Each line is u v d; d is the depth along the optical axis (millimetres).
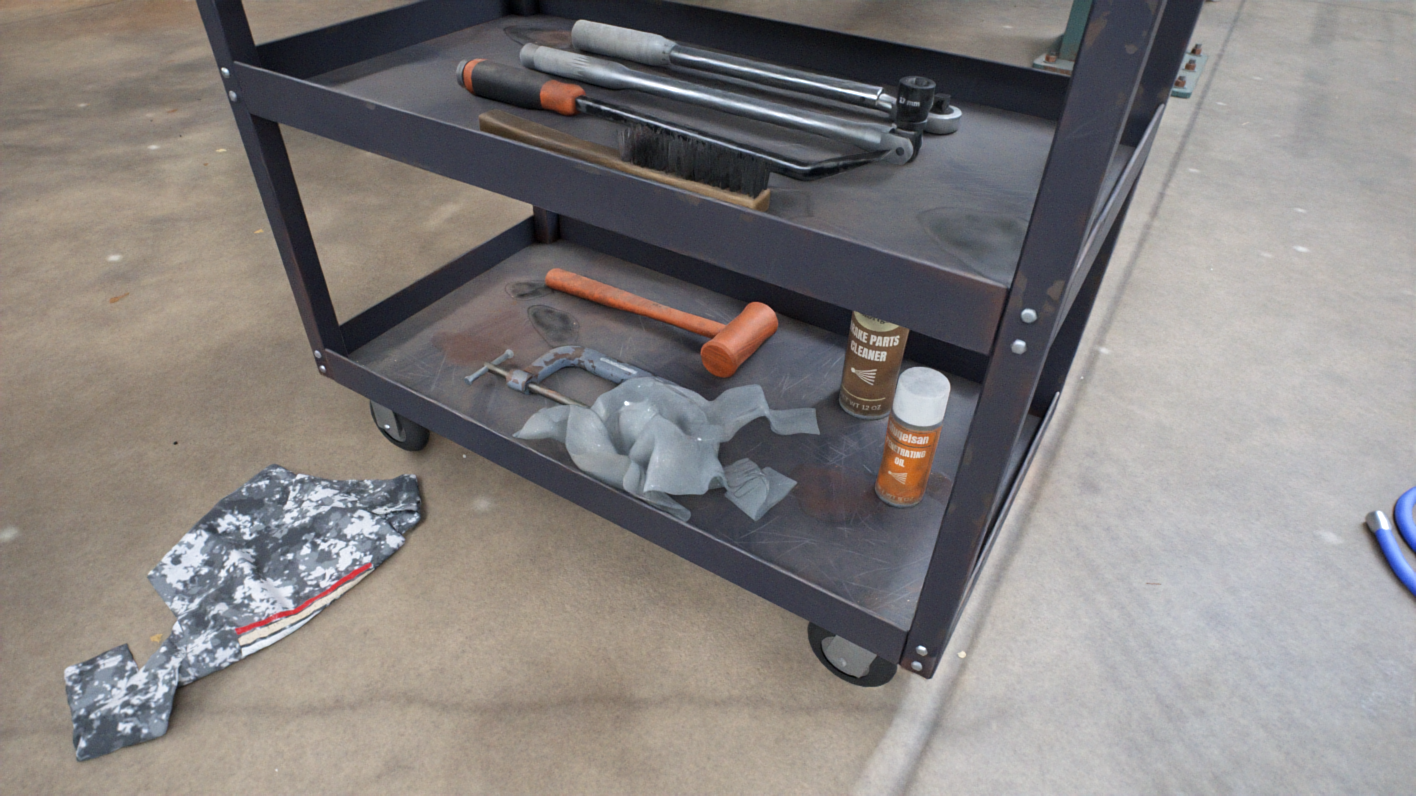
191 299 1408
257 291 1432
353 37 906
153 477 1075
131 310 1378
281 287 1443
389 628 904
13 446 1114
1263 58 2681
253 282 1454
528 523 1029
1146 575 985
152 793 757
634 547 1003
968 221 648
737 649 894
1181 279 1537
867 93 809
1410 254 1640
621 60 944
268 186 862
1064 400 1244
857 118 817
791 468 913
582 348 1046
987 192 691
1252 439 1184
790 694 853
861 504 872
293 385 1231
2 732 799
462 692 846
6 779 764
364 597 935
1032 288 476
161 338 1317
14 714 814
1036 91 823
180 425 1155
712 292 1193
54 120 2027
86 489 1055
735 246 576
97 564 962
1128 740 820
